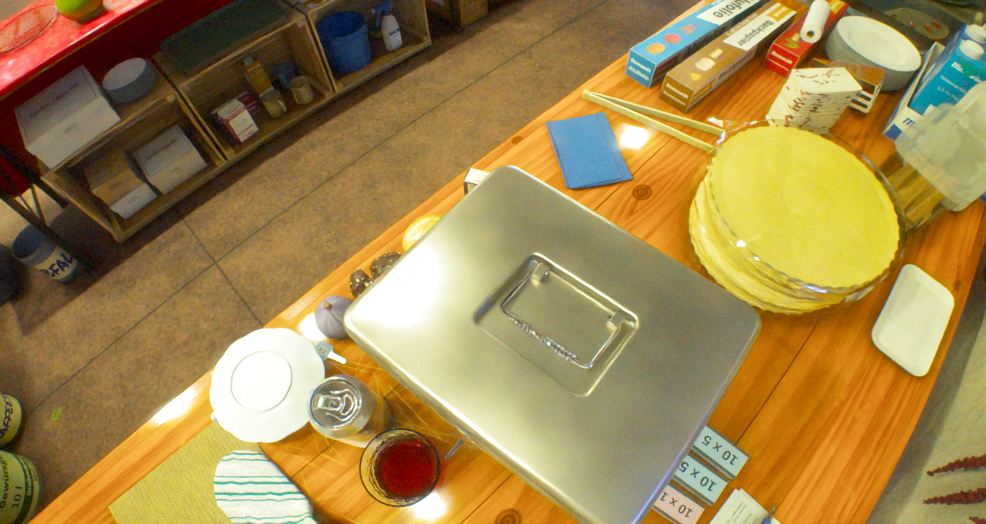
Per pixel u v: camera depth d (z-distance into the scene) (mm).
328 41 1783
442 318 405
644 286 413
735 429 507
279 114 1805
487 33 2125
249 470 493
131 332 1419
